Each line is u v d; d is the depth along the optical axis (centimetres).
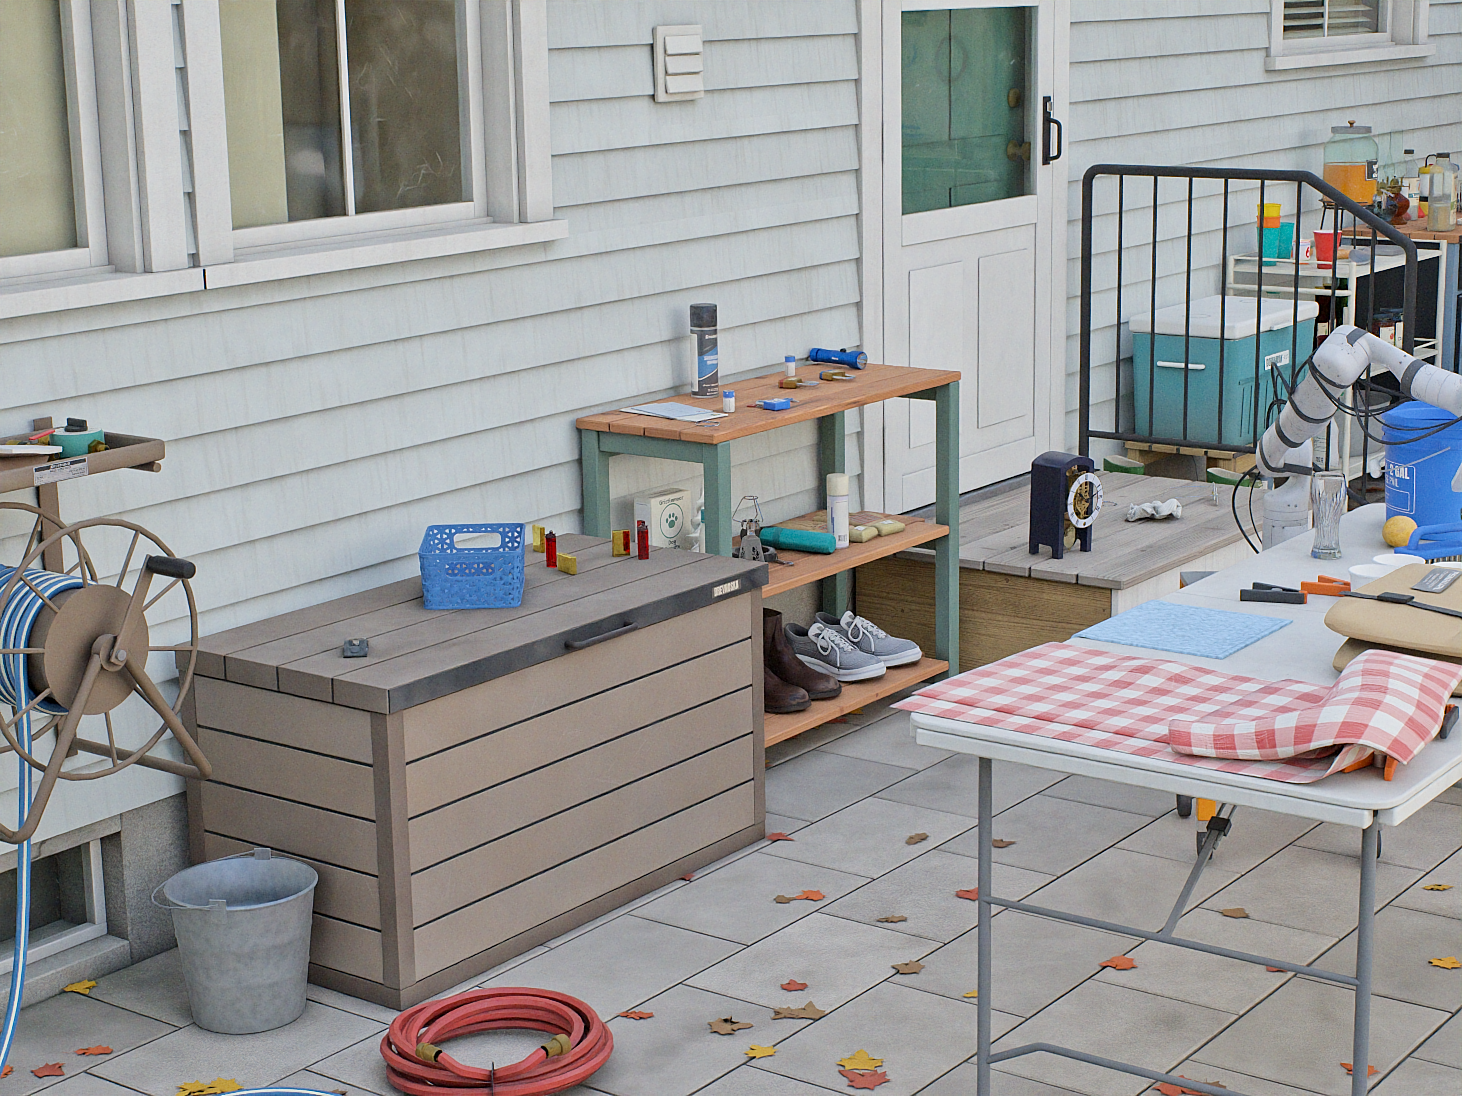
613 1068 431.3
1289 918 494.2
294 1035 447.2
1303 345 787.9
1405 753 336.6
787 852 536.1
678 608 507.4
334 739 453.3
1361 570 438.5
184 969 450.0
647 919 500.3
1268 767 347.2
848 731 620.8
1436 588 398.1
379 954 457.0
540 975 472.1
